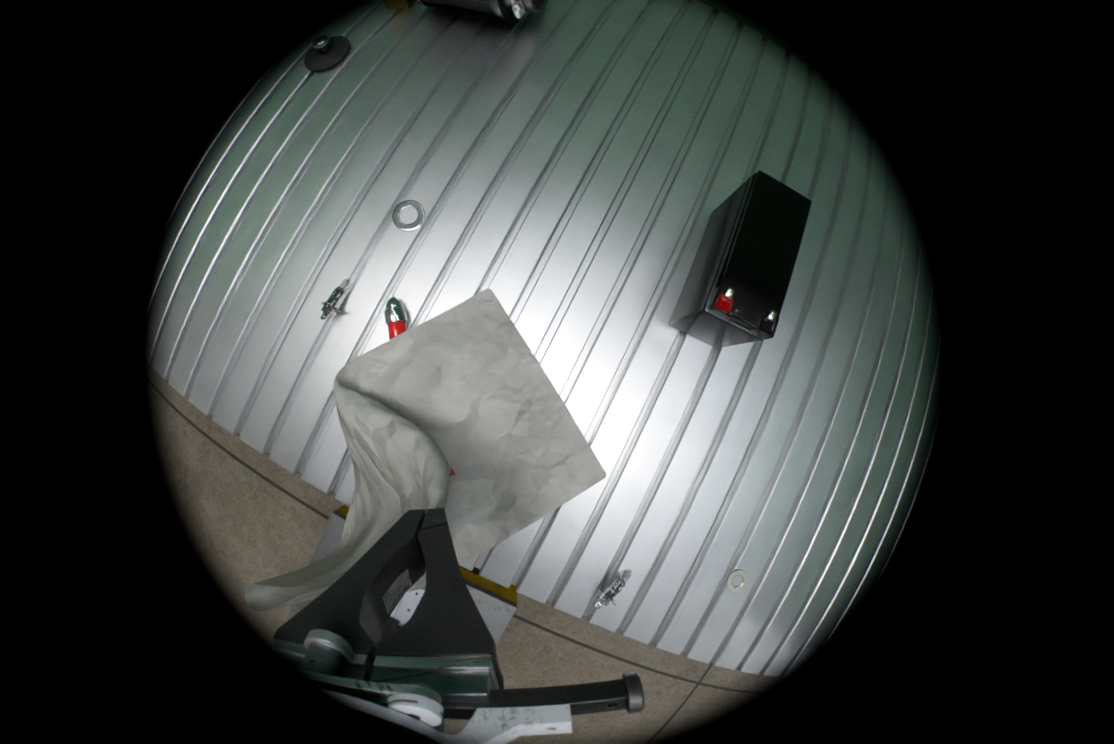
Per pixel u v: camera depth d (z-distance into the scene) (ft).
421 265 1.219
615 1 1.390
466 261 1.229
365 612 0.408
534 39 1.313
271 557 3.227
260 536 3.236
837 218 1.334
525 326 1.224
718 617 1.188
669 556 1.195
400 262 1.215
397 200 1.243
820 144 1.403
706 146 1.318
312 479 1.144
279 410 1.154
